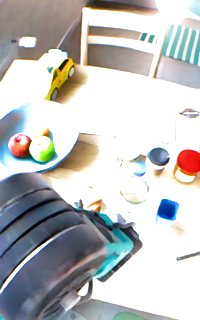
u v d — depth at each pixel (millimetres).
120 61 1890
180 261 989
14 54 1076
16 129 971
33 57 1522
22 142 915
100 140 1012
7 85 1013
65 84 1030
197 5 277
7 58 1039
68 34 1849
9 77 1018
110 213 454
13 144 909
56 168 989
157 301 970
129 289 967
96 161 1002
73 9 1700
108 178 999
